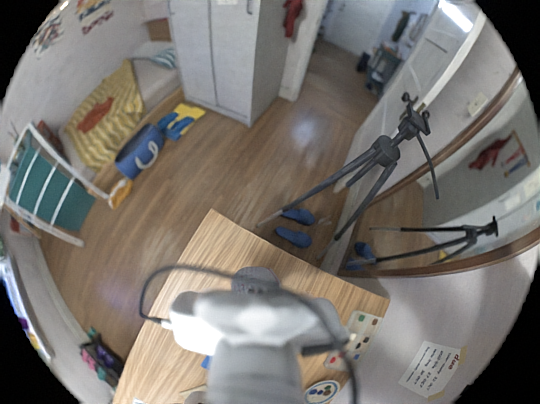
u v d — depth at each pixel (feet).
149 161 4.080
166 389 0.678
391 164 1.225
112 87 3.595
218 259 1.313
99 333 1.994
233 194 4.139
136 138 3.893
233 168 4.402
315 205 4.281
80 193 2.861
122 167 3.322
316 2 2.412
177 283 1.184
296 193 4.344
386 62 6.901
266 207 4.115
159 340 0.936
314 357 1.038
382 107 3.415
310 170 4.655
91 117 2.898
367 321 1.194
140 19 3.625
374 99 6.842
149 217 3.638
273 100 5.551
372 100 6.753
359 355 1.023
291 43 3.848
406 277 1.280
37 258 1.669
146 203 3.753
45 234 2.463
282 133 5.038
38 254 1.830
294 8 2.386
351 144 5.273
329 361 1.001
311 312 0.315
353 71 7.794
